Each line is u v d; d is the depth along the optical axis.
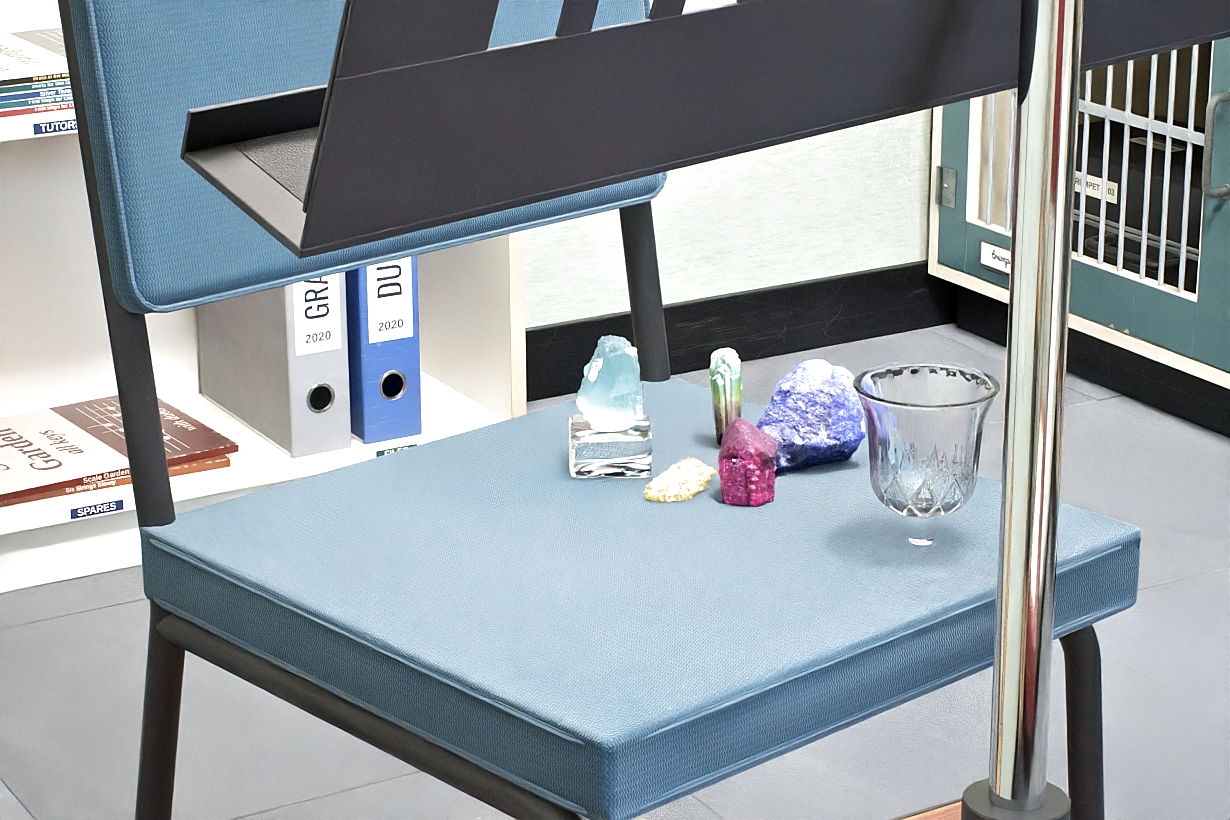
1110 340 3.366
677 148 0.803
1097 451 3.243
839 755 2.472
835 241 3.614
